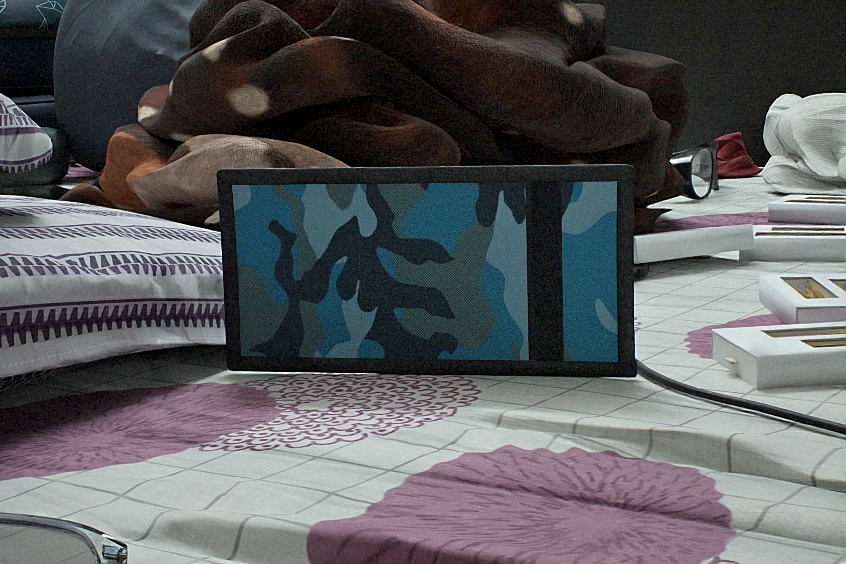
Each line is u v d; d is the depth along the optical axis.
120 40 1.623
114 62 1.621
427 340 0.686
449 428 0.591
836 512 0.480
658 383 0.666
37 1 1.879
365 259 0.686
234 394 0.669
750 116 1.611
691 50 1.637
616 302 0.666
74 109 1.658
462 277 0.678
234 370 0.707
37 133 0.693
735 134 1.544
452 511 0.496
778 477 0.534
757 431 0.580
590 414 0.608
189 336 0.699
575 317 0.671
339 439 0.585
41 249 0.647
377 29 0.932
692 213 1.246
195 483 0.531
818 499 0.498
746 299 0.859
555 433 0.577
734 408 0.619
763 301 0.842
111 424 0.625
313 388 0.672
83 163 1.700
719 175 1.508
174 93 0.937
